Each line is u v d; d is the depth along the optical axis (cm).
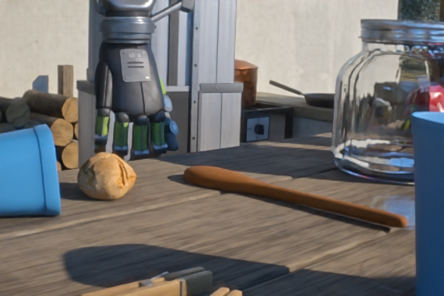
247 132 240.0
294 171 62.8
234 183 53.8
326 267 37.2
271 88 317.6
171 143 75.5
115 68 71.6
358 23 361.6
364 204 51.4
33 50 224.8
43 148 42.9
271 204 50.6
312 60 337.1
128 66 71.8
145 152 73.2
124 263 36.8
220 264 37.2
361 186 57.5
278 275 36.5
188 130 103.2
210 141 105.6
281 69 320.7
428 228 30.3
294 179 59.5
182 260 37.7
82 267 35.8
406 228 45.2
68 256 37.4
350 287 34.3
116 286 30.9
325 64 345.4
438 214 29.4
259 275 35.7
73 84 226.1
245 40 299.7
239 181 53.7
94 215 45.8
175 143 75.7
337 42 350.1
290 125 257.4
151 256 38.1
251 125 240.9
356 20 359.8
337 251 40.5
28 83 225.5
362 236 43.1
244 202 51.0
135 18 71.1
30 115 207.3
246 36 299.8
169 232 42.8
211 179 54.8
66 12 231.6
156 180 57.2
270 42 312.0
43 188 43.2
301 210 49.2
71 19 233.6
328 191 55.3
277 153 71.7
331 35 345.4
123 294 30.0
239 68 241.8
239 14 294.2
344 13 350.8
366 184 58.3
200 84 103.0
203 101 103.7
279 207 49.8
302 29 327.5
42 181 43.1
